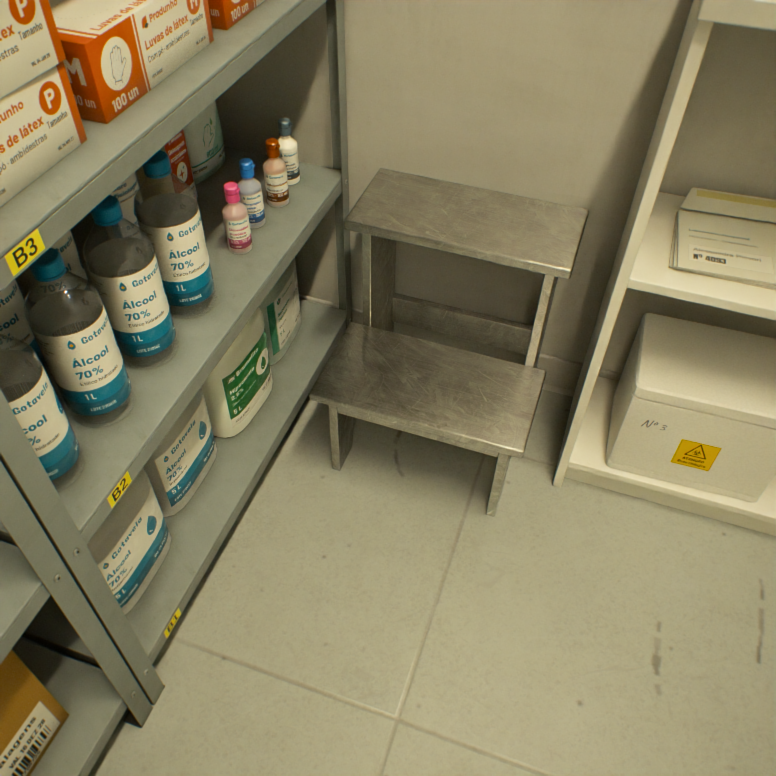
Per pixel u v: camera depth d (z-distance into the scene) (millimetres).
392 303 1573
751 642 1283
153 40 830
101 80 765
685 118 1181
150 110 814
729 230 1180
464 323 1544
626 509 1467
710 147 1200
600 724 1183
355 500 1469
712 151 1204
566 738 1168
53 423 833
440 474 1517
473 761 1142
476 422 1287
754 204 1207
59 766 1015
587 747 1159
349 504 1462
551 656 1258
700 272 1115
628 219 1255
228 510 1306
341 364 1378
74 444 886
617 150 1255
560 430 1604
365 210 1288
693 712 1199
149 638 1143
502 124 1291
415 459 1542
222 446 1404
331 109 1333
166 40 852
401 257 1576
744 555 1401
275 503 1460
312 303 1694
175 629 1278
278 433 1429
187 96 843
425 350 1408
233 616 1296
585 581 1357
